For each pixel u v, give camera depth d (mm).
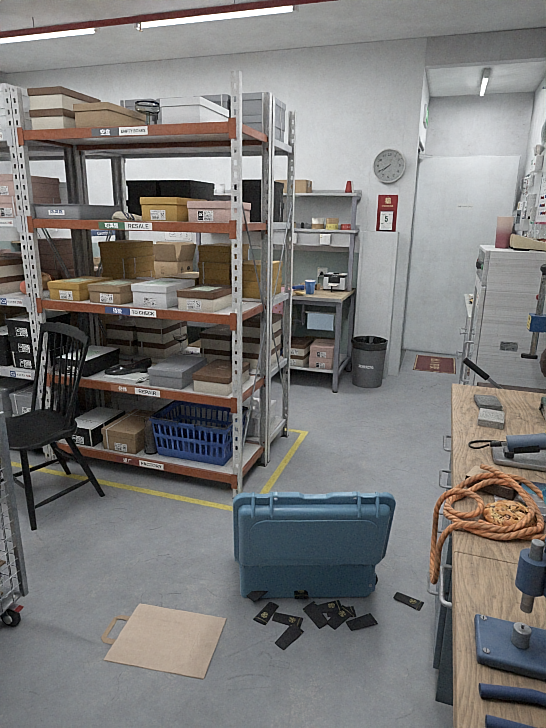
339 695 1567
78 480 2801
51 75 5104
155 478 2837
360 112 4291
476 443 1324
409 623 1851
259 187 2712
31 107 2487
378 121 4265
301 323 4467
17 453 3103
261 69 4455
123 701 1536
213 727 1463
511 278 2110
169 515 2490
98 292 2637
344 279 4400
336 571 1931
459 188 5089
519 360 2181
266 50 4381
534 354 1947
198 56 4578
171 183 2858
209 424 3171
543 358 1593
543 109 4204
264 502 1714
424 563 2175
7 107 2485
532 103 4842
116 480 2808
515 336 2162
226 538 2320
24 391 3061
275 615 1868
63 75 5063
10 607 1782
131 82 4859
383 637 1787
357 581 1948
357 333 4628
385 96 4201
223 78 4578
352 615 1877
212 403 2544
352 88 4264
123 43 4264
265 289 2767
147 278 3199
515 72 4193
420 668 1666
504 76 4315
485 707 607
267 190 2721
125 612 1879
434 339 5545
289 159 2960
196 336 5333
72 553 2200
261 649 1729
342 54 4223
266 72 4448
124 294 2631
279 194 2921
